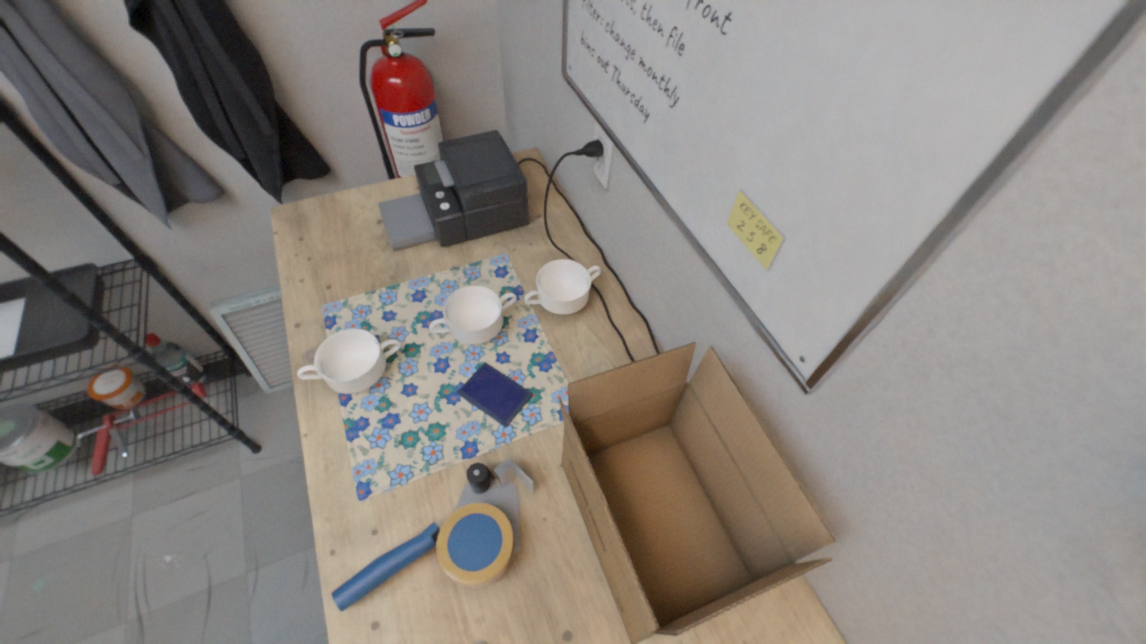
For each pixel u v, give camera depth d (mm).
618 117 838
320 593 1485
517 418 876
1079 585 394
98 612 1431
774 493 621
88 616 1425
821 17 438
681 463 840
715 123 613
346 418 861
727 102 582
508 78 1382
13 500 1592
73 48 940
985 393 417
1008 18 318
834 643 704
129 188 1223
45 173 1158
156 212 1245
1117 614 375
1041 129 316
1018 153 331
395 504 784
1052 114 308
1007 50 323
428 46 1289
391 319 983
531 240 1126
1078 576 393
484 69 1395
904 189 416
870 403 535
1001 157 340
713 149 632
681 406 806
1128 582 362
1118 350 327
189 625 1424
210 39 1002
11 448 1380
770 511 638
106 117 1028
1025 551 426
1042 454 390
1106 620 383
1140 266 304
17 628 1400
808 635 708
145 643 1395
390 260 1072
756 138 556
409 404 881
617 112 836
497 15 1301
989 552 458
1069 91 298
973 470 448
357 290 1022
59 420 1591
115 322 1520
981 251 386
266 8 1094
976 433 435
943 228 391
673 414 847
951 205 385
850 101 437
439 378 914
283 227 1112
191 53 1019
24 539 1530
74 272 1288
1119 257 312
